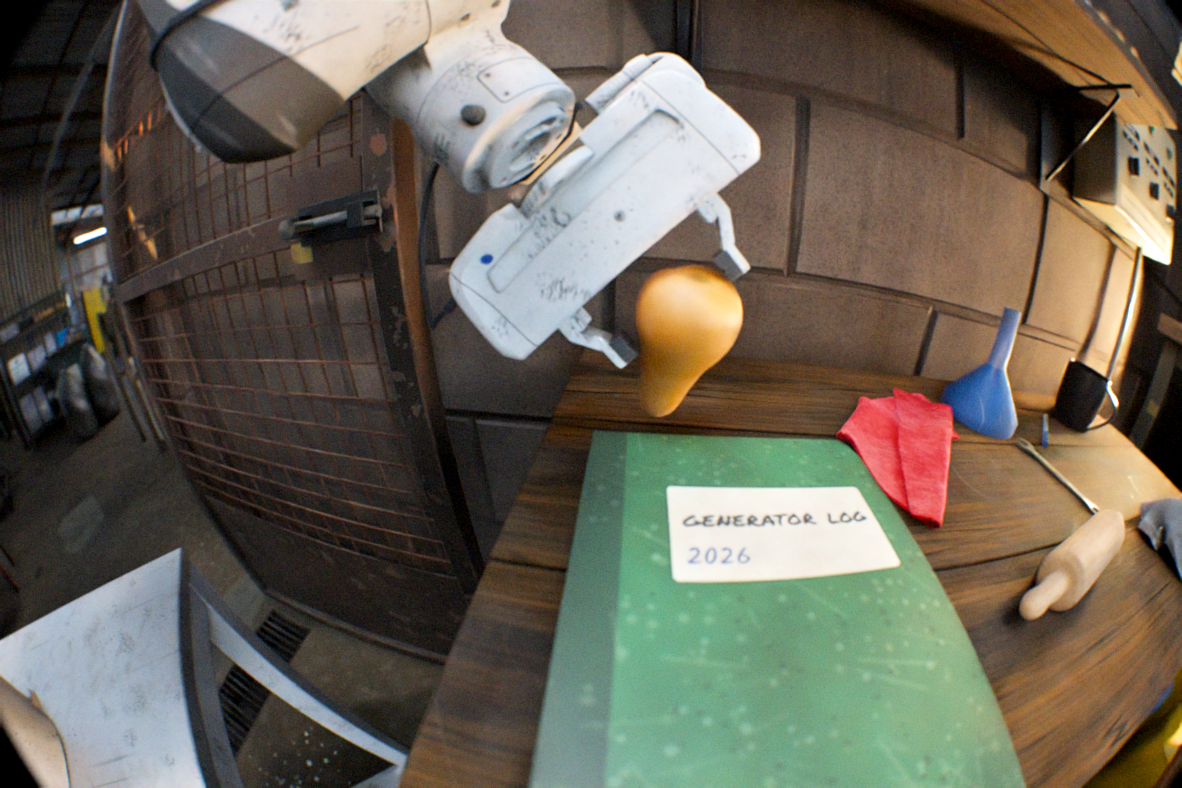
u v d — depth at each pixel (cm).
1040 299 34.6
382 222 30.5
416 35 10.9
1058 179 24.8
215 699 11.7
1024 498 19.9
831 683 10.9
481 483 64.8
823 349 45.8
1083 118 15.6
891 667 10.8
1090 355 35.1
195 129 6.6
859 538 17.7
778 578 16.0
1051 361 38.2
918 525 19.8
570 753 9.3
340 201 29.2
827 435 30.2
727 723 10.1
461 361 53.5
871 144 32.6
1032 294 34.9
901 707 9.0
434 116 15.7
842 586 15.1
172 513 101.0
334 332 54.5
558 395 54.1
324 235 30.9
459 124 15.7
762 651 12.7
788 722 9.8
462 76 14.5
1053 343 37.0
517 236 20.5
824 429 30.8
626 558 17.5
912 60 25.3
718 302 20.2
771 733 9.5
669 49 31.5
